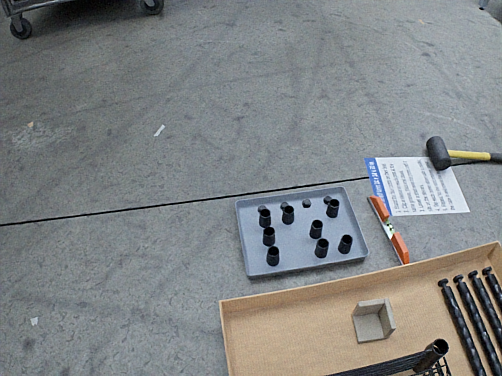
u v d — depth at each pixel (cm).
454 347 72.8
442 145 106.6
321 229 90.8
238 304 78.4
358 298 82.2
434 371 69.8
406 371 70.5
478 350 71.7
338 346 75.2
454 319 75.6
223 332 71.8
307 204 98.9
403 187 103.7
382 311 75.6
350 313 80.0
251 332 78.0
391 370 67.4
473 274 81.8
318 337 76.7
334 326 78.2
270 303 81.0
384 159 111.1
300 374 71.6
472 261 86.6
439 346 65.3
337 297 82.7
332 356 73.8
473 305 76.4
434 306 79.6
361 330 76.1
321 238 88.3
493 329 73.2
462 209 97.9
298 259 89.6
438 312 78.6
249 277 85.9
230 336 77.5
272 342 76.4
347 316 79.5
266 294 77.1
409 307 80.0
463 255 83.3
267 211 95.0
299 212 98.7
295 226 95.9
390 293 82.6
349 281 79.8
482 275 83.8
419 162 110.0
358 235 92.5
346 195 99.1
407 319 78.1
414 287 83.2
